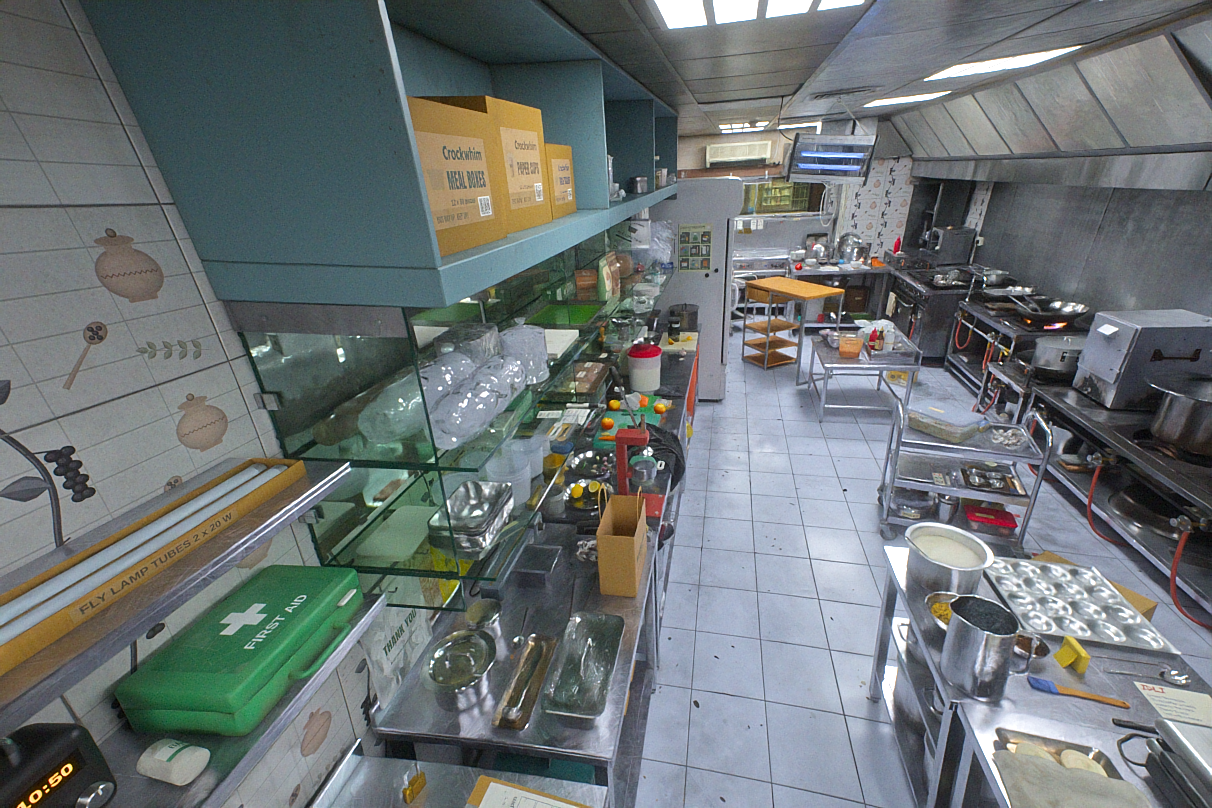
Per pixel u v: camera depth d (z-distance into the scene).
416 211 0.913
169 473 0.987
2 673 0.657
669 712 2.465
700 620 2.923
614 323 3.159
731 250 4.918
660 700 2.516
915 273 6.305
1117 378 4.053
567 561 2.084
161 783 0.868
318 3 0.820
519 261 1.296
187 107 0.914
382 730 1.528
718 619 2.927
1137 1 2.148
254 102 0.891
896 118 6.896
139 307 0.936
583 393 2.174
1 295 0.795
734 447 4.672
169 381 0.981
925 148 6.717
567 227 1.661
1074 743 1.462
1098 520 3.684
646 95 3.085
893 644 2.781
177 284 0.989
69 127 0.863
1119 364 3.669
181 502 0.902
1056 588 2.019
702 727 2.402
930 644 1.800
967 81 4.122
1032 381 4.371
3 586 0.788
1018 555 3.233
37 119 0.832
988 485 3.244
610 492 2.494
